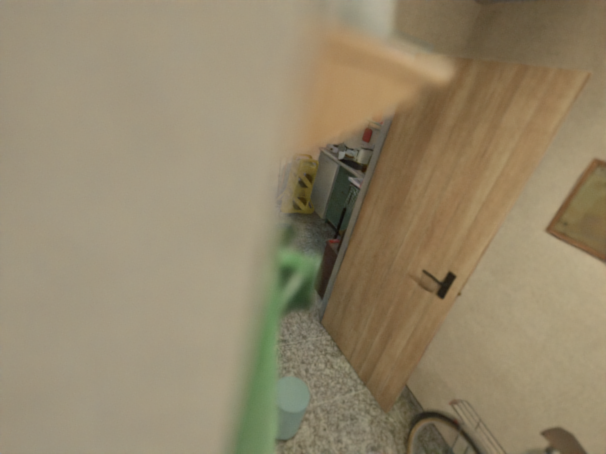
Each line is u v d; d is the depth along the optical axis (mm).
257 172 115
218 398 178
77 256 104
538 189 1331
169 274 123
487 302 1529
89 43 78
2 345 110
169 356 145
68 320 115
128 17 79
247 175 114
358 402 1896
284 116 108
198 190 110
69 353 123
